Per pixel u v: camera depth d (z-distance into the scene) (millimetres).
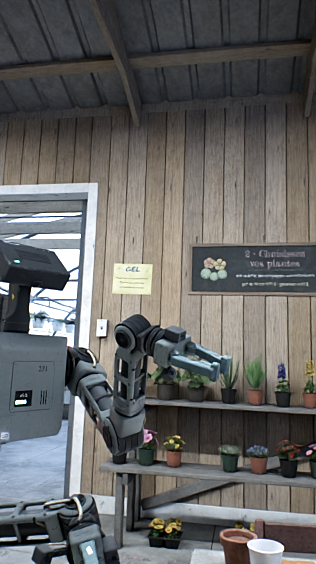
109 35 2691
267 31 2897
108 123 3513
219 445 2980
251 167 3251
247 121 3314
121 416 1085
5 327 1265
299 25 2854
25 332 1279
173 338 933
